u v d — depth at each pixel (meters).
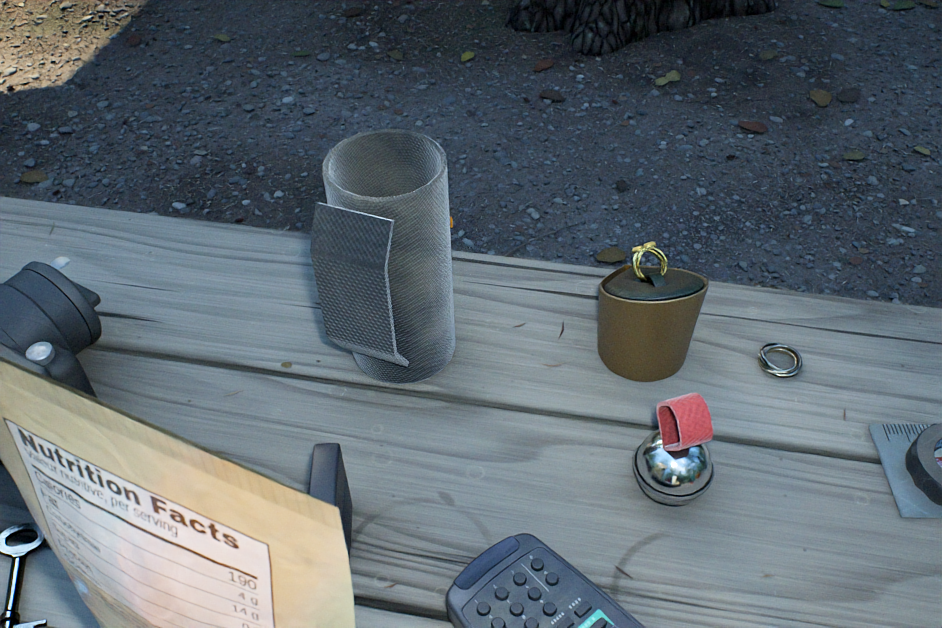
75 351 0.502
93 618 0.410
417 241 0.434
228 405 0.500
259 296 0.564
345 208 0.421
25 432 0.264
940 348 0.522
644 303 0.459
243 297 0.563
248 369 0.526
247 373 0.517
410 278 0.448
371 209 0.415
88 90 2.263
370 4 2.603
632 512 0.446
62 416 0.245
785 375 0.505
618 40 2.371
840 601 0.410
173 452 0.226
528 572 0.401
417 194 0.415
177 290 0.569
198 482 0.231
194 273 0.581
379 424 0.489
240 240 0.604
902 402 0.493
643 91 2.224
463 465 0.468
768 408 0.492
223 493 0.228
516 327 0.540
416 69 2.320
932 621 0.402
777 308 0.548
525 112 2.160
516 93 2.226
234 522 0.235
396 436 0.483
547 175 1.976
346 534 0.420
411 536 0.438
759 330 0.535
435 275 0.458
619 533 0.437
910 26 2.448
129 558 0.268
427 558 0.429
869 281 1.712
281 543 0.231
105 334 0.542
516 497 0.453
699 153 2.028
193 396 0.505
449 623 0.406
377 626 0.405
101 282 0.576
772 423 0.484
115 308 0.558
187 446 0.220
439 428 0.486
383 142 0.456
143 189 1.965
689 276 0.484
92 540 0.274
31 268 0.494
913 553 0.427
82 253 0.597
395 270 0.442
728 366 0.515
